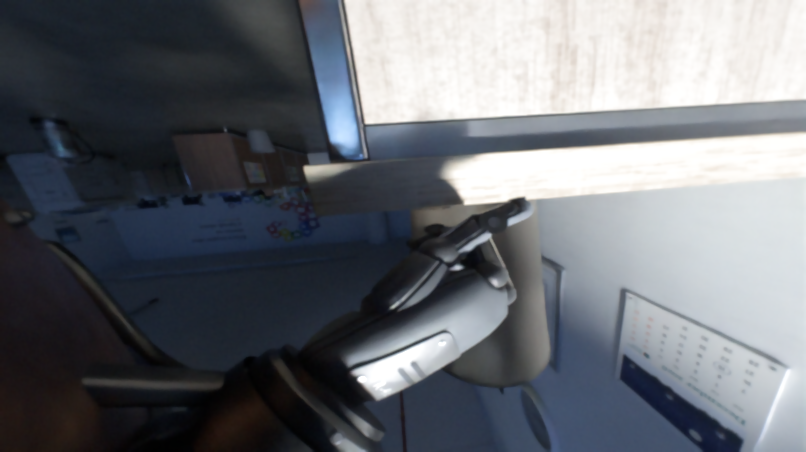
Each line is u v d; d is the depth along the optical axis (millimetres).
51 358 54
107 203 3822
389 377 88
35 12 887
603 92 161
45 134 2011
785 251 422
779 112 177
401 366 88
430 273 98
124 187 4189
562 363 1111
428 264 100
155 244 10028
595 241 822
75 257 144
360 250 9250
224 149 2781
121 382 63
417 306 93
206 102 1924
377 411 2831
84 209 3654
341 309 5124
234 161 2825
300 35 1141
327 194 149
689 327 576
